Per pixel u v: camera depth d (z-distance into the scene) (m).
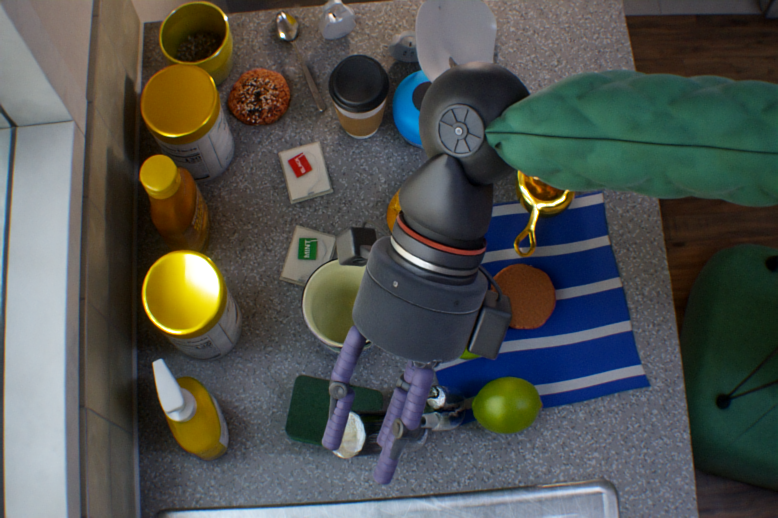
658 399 1.064
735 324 1.832
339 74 1.072
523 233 1.097
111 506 0.938
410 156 1.156
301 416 1.033
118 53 1.095
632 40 2.225
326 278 1.012
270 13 1.218
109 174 1.035
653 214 1.130
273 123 1.171
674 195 0.585
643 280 1.106
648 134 0.563
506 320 0.670
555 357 1.080
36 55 0.813
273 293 1.108
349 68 1.073
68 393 0.851
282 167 1.150
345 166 1.153
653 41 2.224
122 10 1.119
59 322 0.863
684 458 1.043
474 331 0.675
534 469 1.044
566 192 1.112
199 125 1.031
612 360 1.078
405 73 1.189
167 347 1.090
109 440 0.957
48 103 0.887
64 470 0.822
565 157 0.589
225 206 1.140
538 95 0.593
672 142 0.558
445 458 1.049
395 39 1.158
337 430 0.718
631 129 0.569
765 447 1.757
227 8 2.110
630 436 1.052
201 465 1.050
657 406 1.062
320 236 1.121
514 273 1.091
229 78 1.191
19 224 0.892
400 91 1.129
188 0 1.620
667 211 2.096
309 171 1.145
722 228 2.083
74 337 0.884
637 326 1.090
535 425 1.058
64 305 0.868
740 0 2.260
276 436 1.059
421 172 0.627
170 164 0.967
